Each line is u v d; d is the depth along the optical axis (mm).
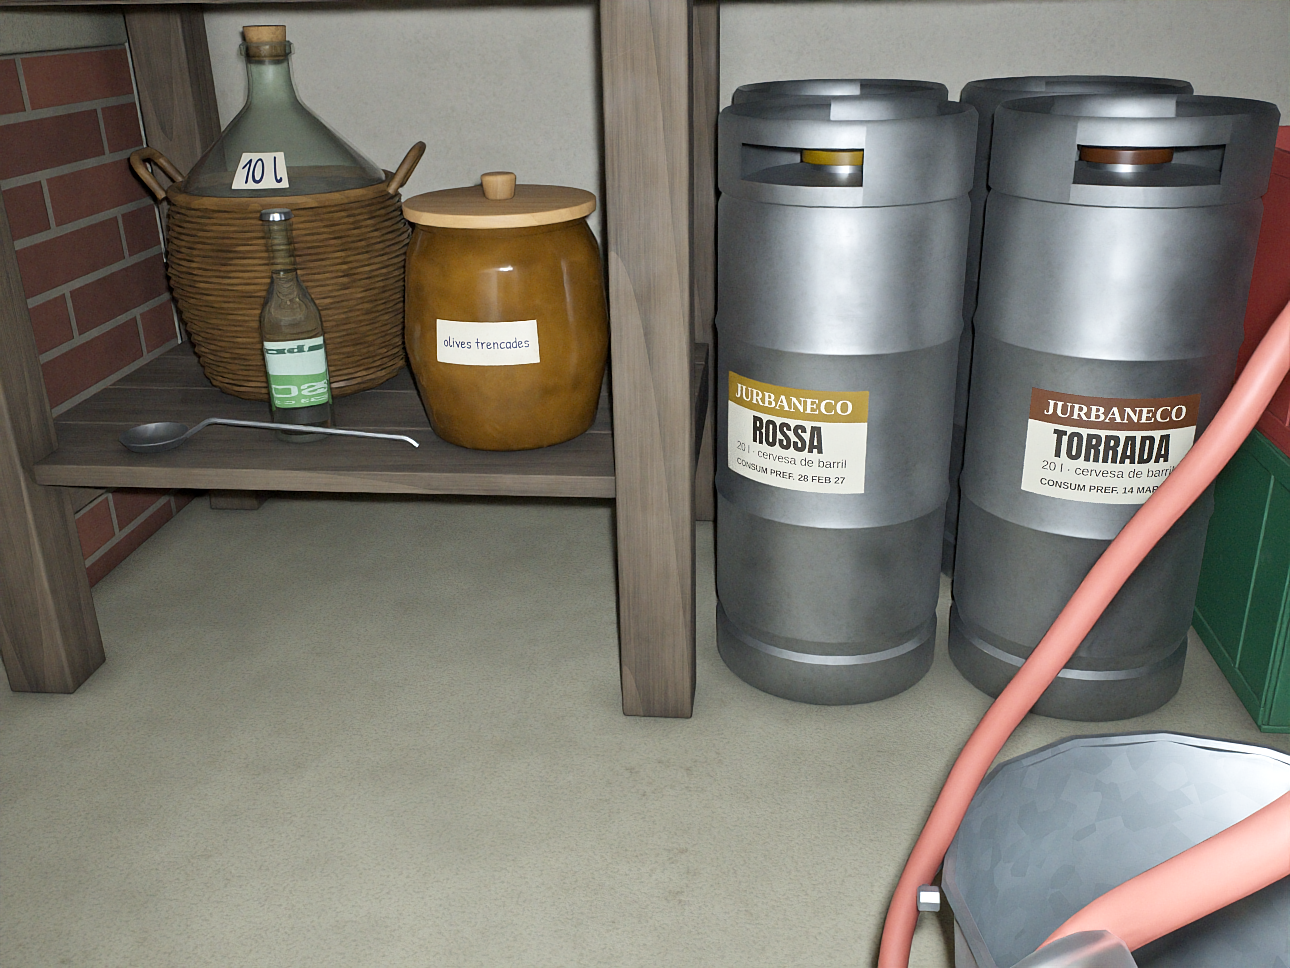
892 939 606
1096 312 1032
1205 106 1130
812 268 1050
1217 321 1039
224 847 1033
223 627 1393
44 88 1376
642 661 1177
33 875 1006
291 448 1215
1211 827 699
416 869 1002
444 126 1572
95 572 1498
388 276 1322
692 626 1172
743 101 1300
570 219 1118
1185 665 1274
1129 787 700
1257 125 982
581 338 1152
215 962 911
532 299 1114
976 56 1474
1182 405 1057
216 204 1238
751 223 1072
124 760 1154
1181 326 1027
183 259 1286
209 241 1256
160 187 1306
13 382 1154
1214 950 718
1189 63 1453
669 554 1129
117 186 1530
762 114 1193
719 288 1156
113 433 1268
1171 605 1145
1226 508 1255
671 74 966
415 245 1143
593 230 1604
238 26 1552
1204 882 290
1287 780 673
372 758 1148
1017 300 1077
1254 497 1183
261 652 1338
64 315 1422
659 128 983
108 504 1523
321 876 997
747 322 1109
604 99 979
